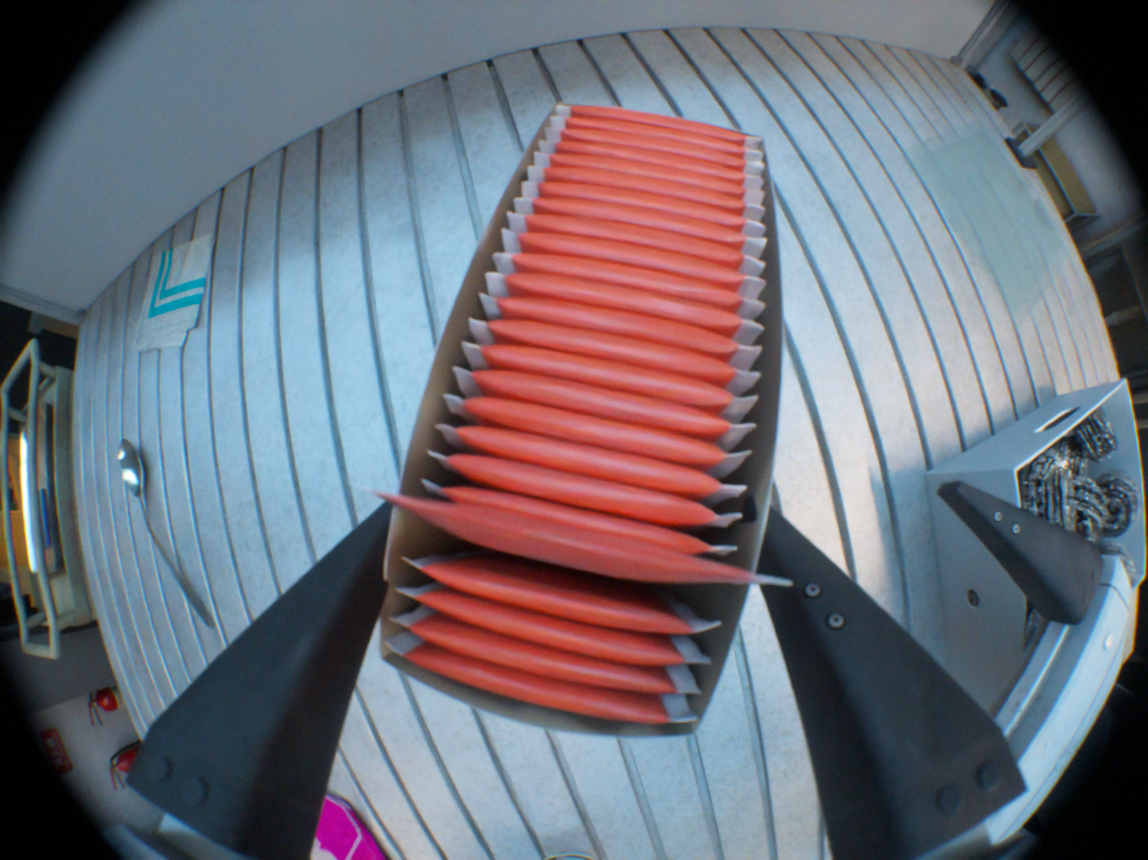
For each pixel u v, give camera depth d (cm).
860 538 32.8
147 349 39.8
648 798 31.3
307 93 35.3
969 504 8.8
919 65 38.5
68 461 55.3
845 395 34.2
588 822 32.4
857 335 34.6
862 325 34.7
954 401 33.4
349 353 37.4
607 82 39.6
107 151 23.4
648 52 39.6
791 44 39.1
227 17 19.4
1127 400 20.1
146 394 39.4
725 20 38.5
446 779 33.0
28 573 107.1
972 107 36.8
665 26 39.6
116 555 37.6
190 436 38.0
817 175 36.6
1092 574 6.5
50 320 52.7
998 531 8.3
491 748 33.7
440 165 39.1
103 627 36.8
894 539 33.6
